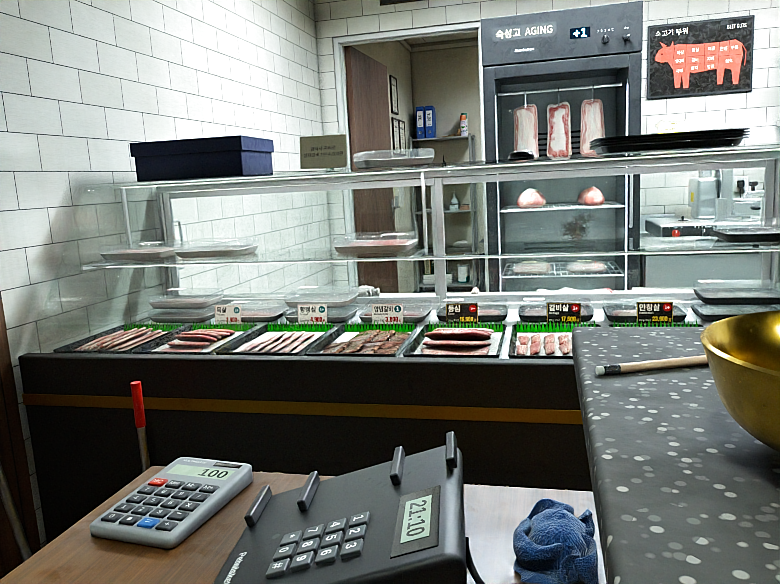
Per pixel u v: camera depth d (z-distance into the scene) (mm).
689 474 321
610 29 2911
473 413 1393
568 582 505
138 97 2199
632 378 472
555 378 1341
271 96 3272
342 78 3990
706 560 251
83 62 1939
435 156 6823
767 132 3457
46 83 1793
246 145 1880
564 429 1355
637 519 283
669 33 3472
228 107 2825
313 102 3867
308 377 1473
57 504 1710
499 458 1400
